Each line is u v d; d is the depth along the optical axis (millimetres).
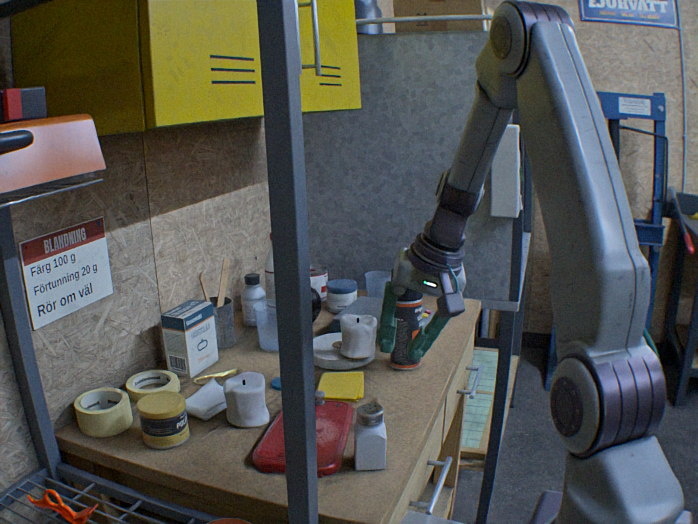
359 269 1781
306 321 635
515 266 1556
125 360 1164
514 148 1381
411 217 1661
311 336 651
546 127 402
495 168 1419
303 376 642
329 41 1250
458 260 670
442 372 1124
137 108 745
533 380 2861
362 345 1146
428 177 1604
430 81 1521
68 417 1021
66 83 790
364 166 1682
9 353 891
